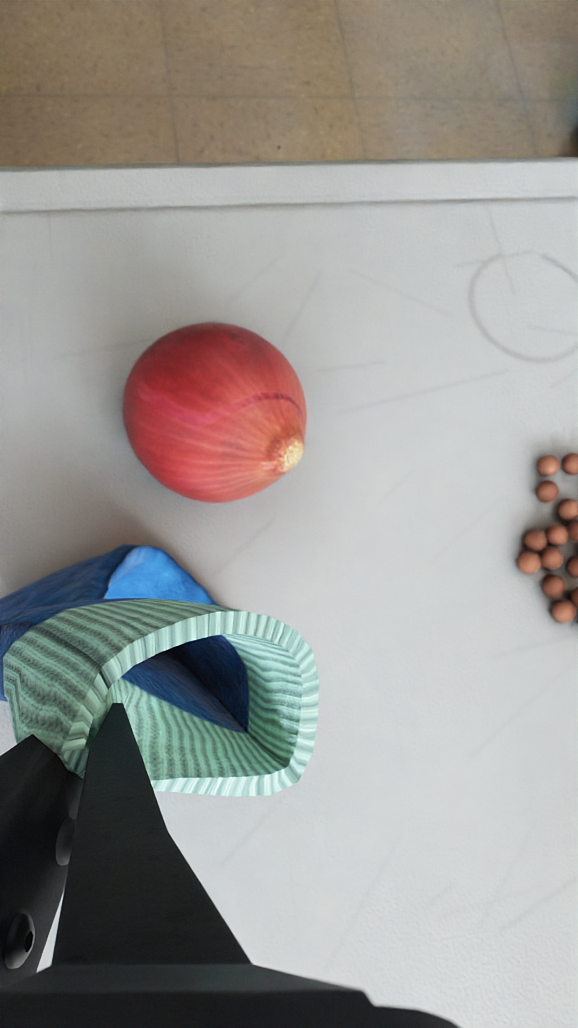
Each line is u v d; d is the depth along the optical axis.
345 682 0.341
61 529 0.341
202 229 0.392
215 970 0.061
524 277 0.412
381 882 0.320
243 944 0.307
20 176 0.386
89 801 0.093
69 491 0.346
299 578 0.350
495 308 0.404
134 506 0.349
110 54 1.321
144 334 0.372
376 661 0.345
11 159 1.239
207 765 0.132
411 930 0.317
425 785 0.333
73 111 1.279
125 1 1.356
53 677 0.111
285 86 1.355
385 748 0.335
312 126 1.339
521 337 0.402
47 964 0.295
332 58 1.386
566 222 0.426
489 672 0.351
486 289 0.407
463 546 0.366
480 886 0.325
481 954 0.318
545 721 0.348
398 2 1.445
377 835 0.325
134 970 0.061
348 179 0.413
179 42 1.348
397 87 1.389
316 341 0.384
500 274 0.410
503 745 0.343
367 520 0.362
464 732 0.342
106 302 0.374
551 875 0.331
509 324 0.403
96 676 0.109
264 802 0.322
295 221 0.401
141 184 0.394
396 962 0.313
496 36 1.457
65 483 0.347
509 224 0.420
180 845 0.313
